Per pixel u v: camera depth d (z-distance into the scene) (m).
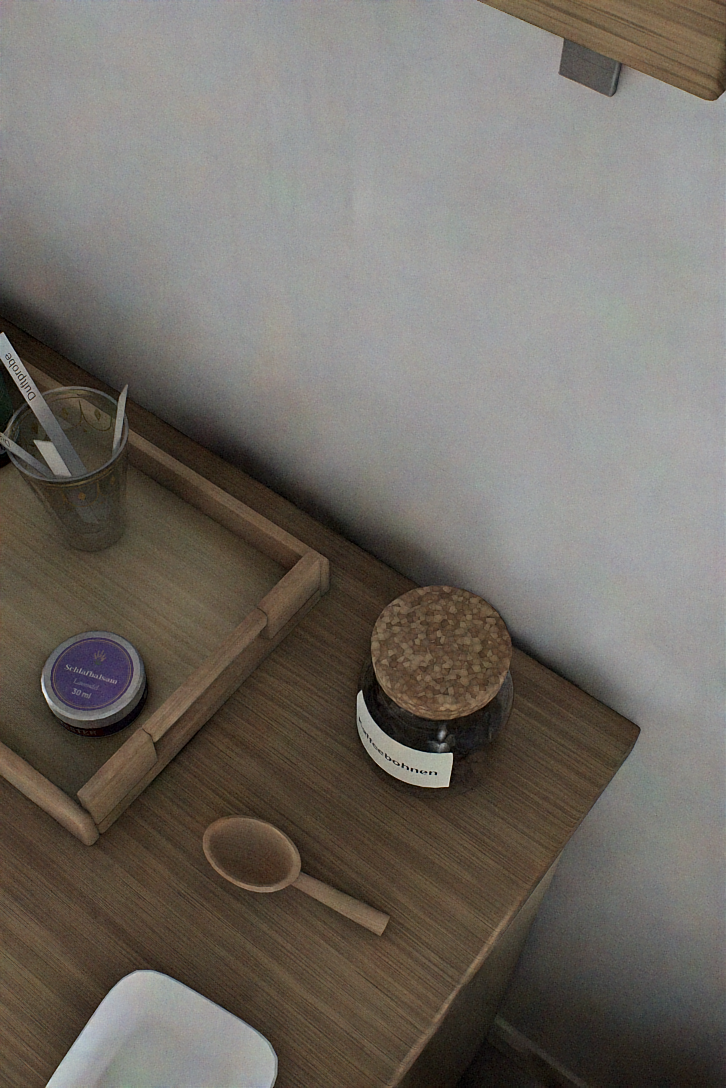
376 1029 0.587
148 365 0.794
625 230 0.466
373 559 0.737
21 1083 0.572
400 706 0.646
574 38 0.228
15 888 0.624
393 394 0.639
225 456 0.813
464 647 0.589
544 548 0.647
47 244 0.769
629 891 0.874
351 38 0.489
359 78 0.501
